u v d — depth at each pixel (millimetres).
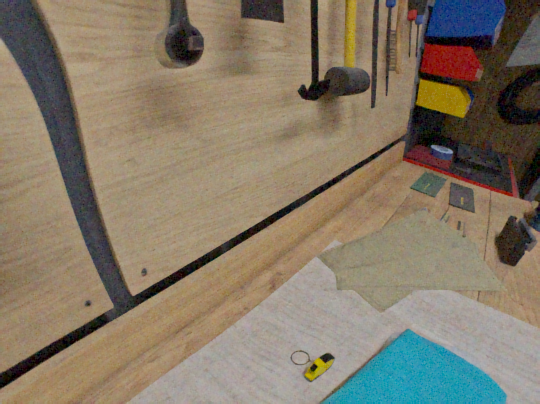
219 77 339
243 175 444
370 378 331
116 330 345
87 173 268
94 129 244
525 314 464
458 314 465
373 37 518
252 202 485
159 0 238
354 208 828
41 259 239
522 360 386
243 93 380
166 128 311
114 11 214
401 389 318
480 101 1972
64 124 248
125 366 376
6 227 209
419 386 321
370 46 620
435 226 731
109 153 266
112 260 352
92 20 205
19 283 230
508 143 1953
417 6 645
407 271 580
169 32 208
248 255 534
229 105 370
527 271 568
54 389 298
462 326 440
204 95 333
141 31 238
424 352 352
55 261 251
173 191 352
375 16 497
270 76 406
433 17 957
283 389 362
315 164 602
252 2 267
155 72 270
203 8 277
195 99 326
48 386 291
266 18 290
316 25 363
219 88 346
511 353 394
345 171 804
